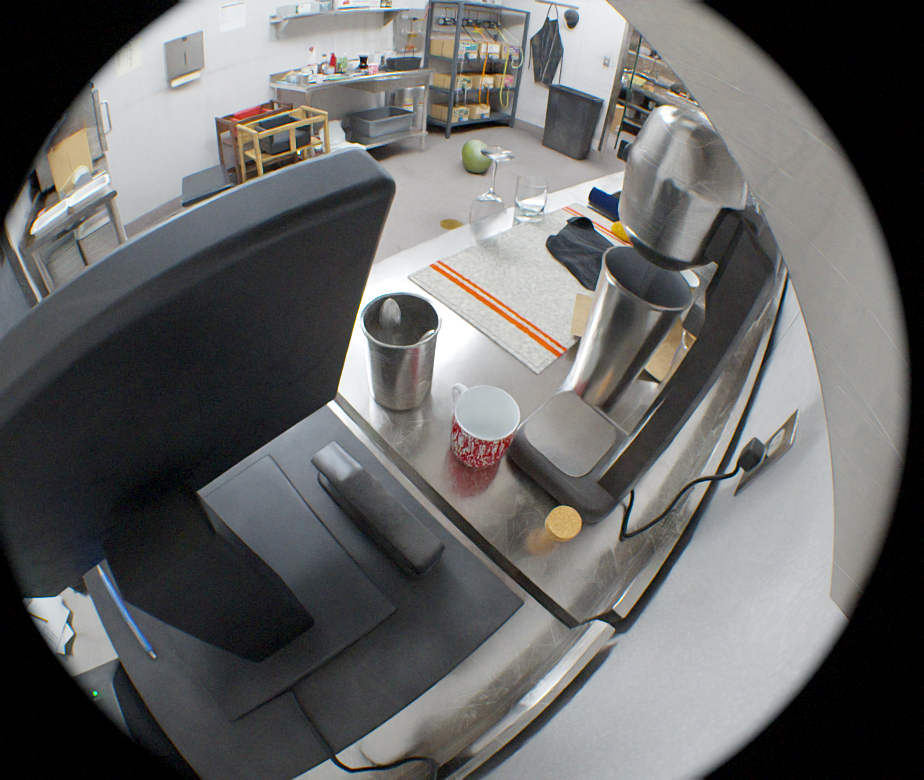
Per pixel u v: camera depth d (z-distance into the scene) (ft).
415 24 9.538
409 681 1.078
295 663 1.026
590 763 0.603
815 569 0.485
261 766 0.802
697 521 1.598
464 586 1.292
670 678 0.701
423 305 1.974
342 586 1.204
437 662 1.125
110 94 5.255
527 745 0.978
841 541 0.278
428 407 2.164
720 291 0.960
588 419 2.018
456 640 1.175
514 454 1.950
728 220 0.856
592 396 1.592
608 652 1.253
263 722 0.916
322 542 1.287
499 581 1.309
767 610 0.558
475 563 1.344
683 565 1.327
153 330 0.408
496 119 13.453
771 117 0.184
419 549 1.214
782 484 0.932
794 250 0.233
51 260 3.925
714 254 0.945
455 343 2.448
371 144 10.095
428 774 0.915
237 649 0.874
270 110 8.230
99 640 1.168
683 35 0.191
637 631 1.190
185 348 0.489
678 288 1.301
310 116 8.246
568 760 0.692
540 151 12.652
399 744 1.174
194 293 0.418
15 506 0.351
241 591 0.763
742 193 0.816
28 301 3.539
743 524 1.045
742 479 1.330
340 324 0.801
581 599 1.601
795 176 0.197
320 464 1.352
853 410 0.236
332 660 1.096
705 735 0.393
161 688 0.896
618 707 0.784
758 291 0.862
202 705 0.902
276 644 1.012
